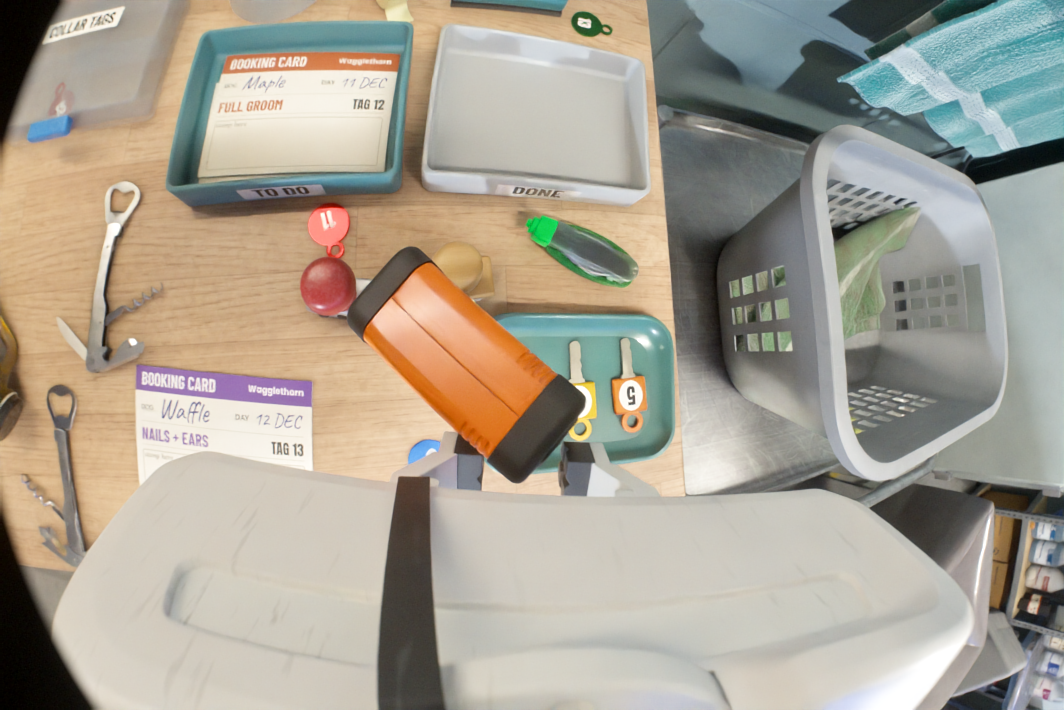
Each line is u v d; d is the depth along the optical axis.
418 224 0.277
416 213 0.277
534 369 0.128
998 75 0.300
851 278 0.651
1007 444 0.770
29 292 0.122
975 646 1.089
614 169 0.343
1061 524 1.618
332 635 0.052
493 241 0.302
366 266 0.260
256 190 0.206
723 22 0.456
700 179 0.599
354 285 0.194
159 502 0.055
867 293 0.711
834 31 0.462
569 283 0.327
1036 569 1.824
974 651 1.074
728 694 0.057
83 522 0.136
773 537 0.104
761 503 0.119
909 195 0.569
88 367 0.147
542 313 0.299
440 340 0.125
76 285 0.148
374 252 0.263
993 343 0.595
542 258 0.318
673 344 0.365
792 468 0.648
